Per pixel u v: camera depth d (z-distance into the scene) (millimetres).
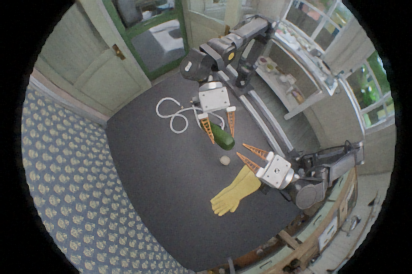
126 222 375
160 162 574
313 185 152
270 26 234
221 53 230
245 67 493
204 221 500
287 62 1301
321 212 528
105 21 313
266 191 295
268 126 619
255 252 849
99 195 325
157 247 409
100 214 260
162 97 663
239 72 525
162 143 597
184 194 536
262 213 504
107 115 1318
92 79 694
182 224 494
